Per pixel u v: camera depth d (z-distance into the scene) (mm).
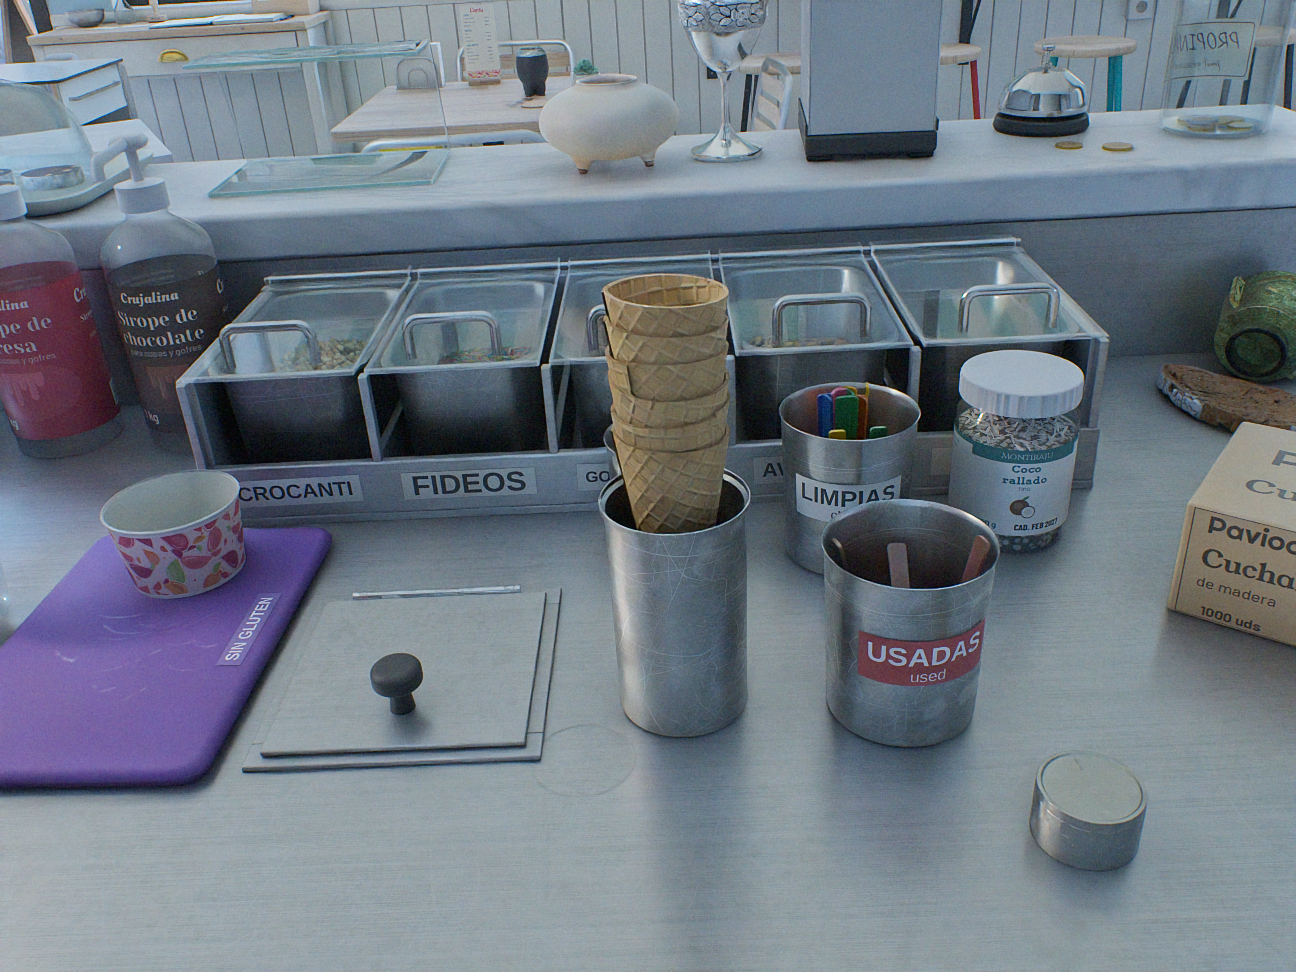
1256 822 492
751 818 510
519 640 627
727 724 565
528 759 551
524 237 904
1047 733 549
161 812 533
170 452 886
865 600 511
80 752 556
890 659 519
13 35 6686
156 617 659
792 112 4266
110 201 959
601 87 923
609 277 867
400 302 850
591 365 736
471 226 900
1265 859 474
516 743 554
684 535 501
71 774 545
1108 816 465
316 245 907
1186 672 584
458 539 743
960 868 478
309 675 609
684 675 540
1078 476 755
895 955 442
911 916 458
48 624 658
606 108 907
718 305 473
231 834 518
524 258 916
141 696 593
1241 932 443
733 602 535
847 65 910
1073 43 3578
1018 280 834
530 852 499
